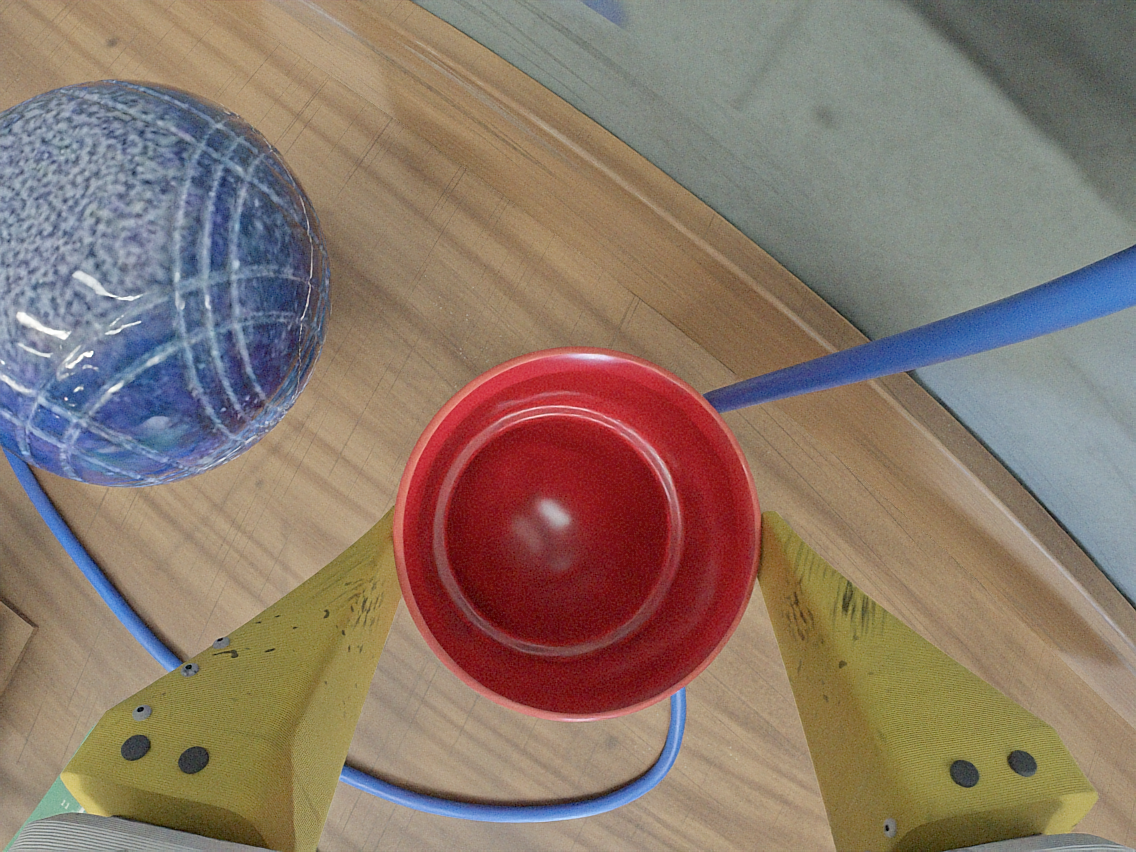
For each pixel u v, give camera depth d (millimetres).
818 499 251
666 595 172
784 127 152
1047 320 60
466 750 211
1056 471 186
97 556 197
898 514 257
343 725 100
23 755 178
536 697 127
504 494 216
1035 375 161
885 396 197
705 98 160
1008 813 64
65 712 185
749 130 160
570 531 221
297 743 82
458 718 212
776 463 250
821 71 130
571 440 203
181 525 205
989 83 104
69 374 89
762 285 194
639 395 152
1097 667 241
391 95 227
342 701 100
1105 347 134
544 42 178
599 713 126
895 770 72
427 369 231
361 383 225
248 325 109
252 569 208
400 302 233
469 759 210
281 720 81
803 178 163
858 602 107
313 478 217
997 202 126
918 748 74
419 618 123
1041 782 66
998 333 67
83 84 97
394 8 188
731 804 224
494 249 243
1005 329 66
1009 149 113
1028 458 192
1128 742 266
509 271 243
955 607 256
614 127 194
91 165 88
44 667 186
